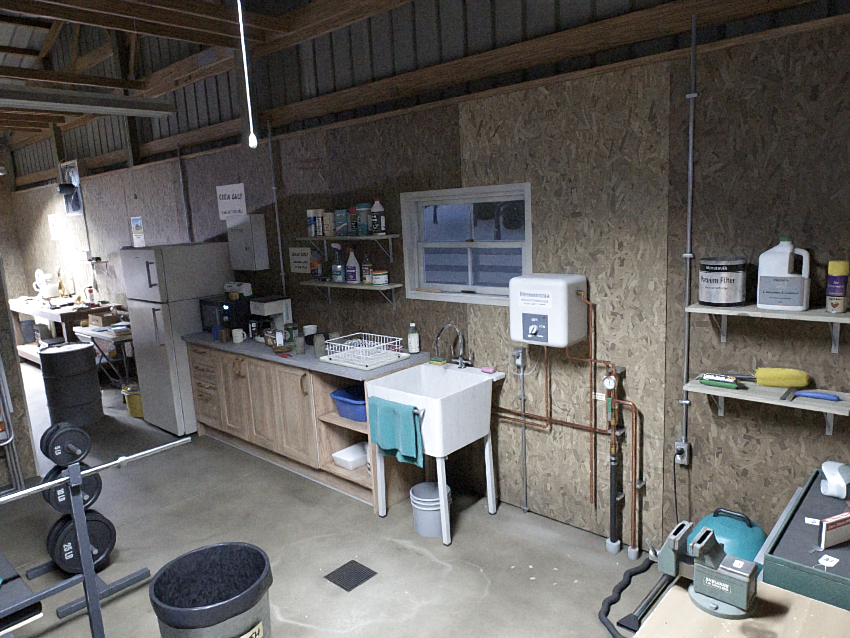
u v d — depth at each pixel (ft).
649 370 9.820
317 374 13.139
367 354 12.691
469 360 12.109
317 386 13.166
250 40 15.946
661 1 9.187
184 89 19.206
